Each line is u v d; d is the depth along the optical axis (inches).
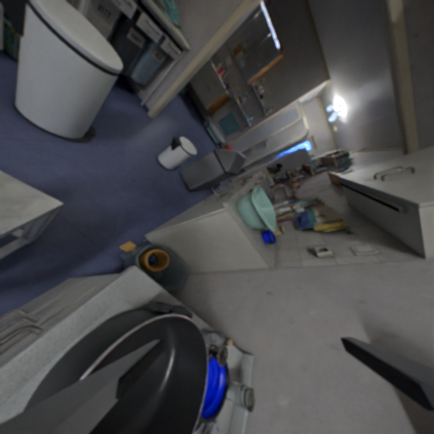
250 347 21.77
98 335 8.89
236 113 138.73
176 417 9.72
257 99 127.88
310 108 145.59
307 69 108.76
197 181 77.47
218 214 30.29
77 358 7.64
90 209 40.74
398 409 12.57
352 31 71.74
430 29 40.88
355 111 98.01
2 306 24.93
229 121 141.11
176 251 44.42
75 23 25.71
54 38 24.66
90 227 39.12
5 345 12.02
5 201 13.39
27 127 36.83
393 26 42.13
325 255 30.69
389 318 18.12
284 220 43.48
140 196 55.31
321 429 13.25
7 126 34.02
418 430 11.45
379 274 23.42
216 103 129.02
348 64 84.33
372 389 14.02
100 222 41.43
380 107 77.05
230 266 40.04
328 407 14.15
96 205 42.31
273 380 17.50
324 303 22.97
